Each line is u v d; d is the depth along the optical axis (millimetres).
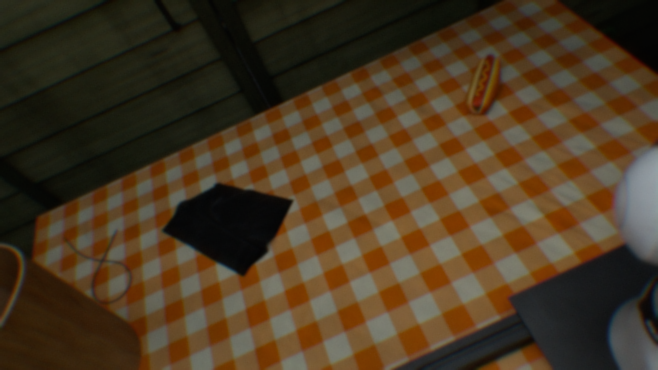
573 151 841
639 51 1692
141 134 1244
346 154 985
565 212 779
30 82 1045
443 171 893
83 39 1016
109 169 1304
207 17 1052
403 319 749
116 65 1087
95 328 731
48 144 1187
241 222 951
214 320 841
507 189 833
